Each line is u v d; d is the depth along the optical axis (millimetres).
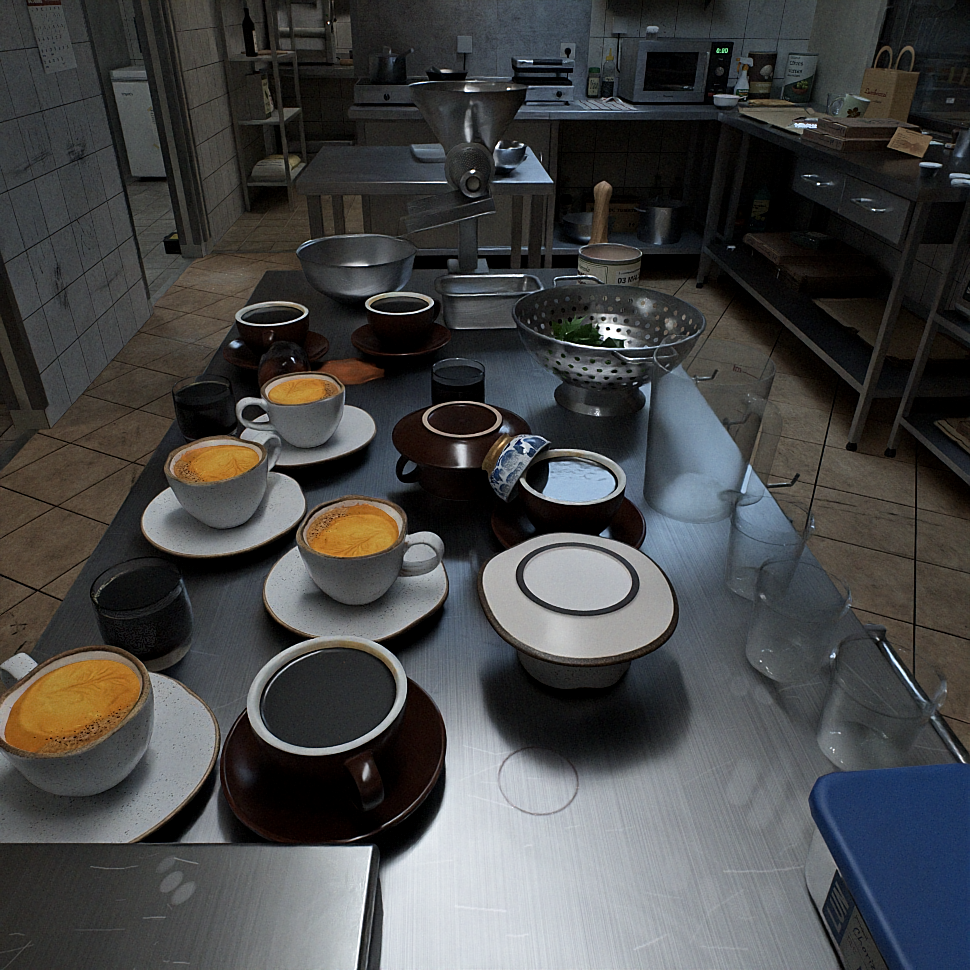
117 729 470
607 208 1394
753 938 440
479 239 4241
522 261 4765
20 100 2687
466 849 485
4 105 2586
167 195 6266
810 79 4184
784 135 3202
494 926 444
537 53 4336
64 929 376
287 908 386
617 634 548
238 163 5660
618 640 545
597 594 579
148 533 736
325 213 5791
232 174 5485
